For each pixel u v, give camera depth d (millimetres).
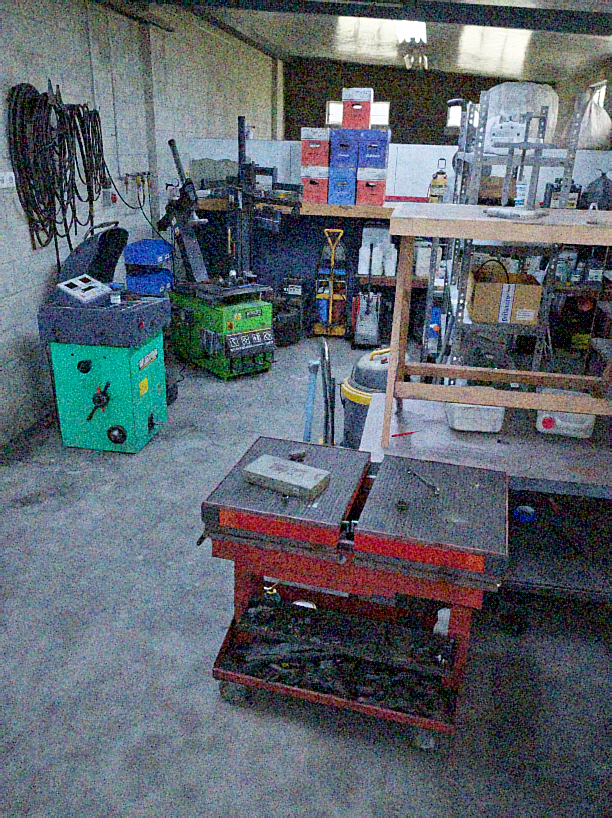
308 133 5915
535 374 2783
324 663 2306
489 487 2114
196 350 5610
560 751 2163
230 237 5908
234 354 5245
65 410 4054
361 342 6254
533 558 2678
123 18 5234
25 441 4228
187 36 6382
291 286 6739
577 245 6405
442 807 1968
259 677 2205
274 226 6190
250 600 2276
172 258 5887
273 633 2145
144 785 2007
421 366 2851
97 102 4948
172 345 5947
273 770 2068
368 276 6263
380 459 2470
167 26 5759
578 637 2672
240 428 4515
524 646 2615
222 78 7545
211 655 2521
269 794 1991
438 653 2107
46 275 4479
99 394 3892
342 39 7937
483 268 3193
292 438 4387
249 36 7826
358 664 2306
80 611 2733
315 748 2147
